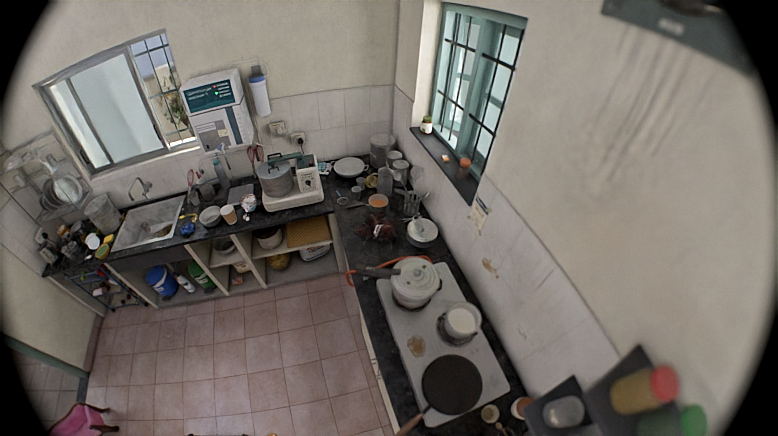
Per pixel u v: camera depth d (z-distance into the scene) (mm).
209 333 1862
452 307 1087
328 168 2048
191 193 1704
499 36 978
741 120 211
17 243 926
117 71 1077
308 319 2051
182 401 1432
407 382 1040
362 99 1866
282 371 1732
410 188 1949
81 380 1273
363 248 1552
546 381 853
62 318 1239
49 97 906
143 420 1243
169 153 1629
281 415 1503
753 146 200
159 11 949
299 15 1304
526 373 981
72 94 982
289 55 1470
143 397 1366
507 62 996
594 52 474
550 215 777
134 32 954
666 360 397
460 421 915
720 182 274
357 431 1475
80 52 839
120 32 908
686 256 362
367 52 1619
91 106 1116
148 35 1030
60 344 1137
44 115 913
